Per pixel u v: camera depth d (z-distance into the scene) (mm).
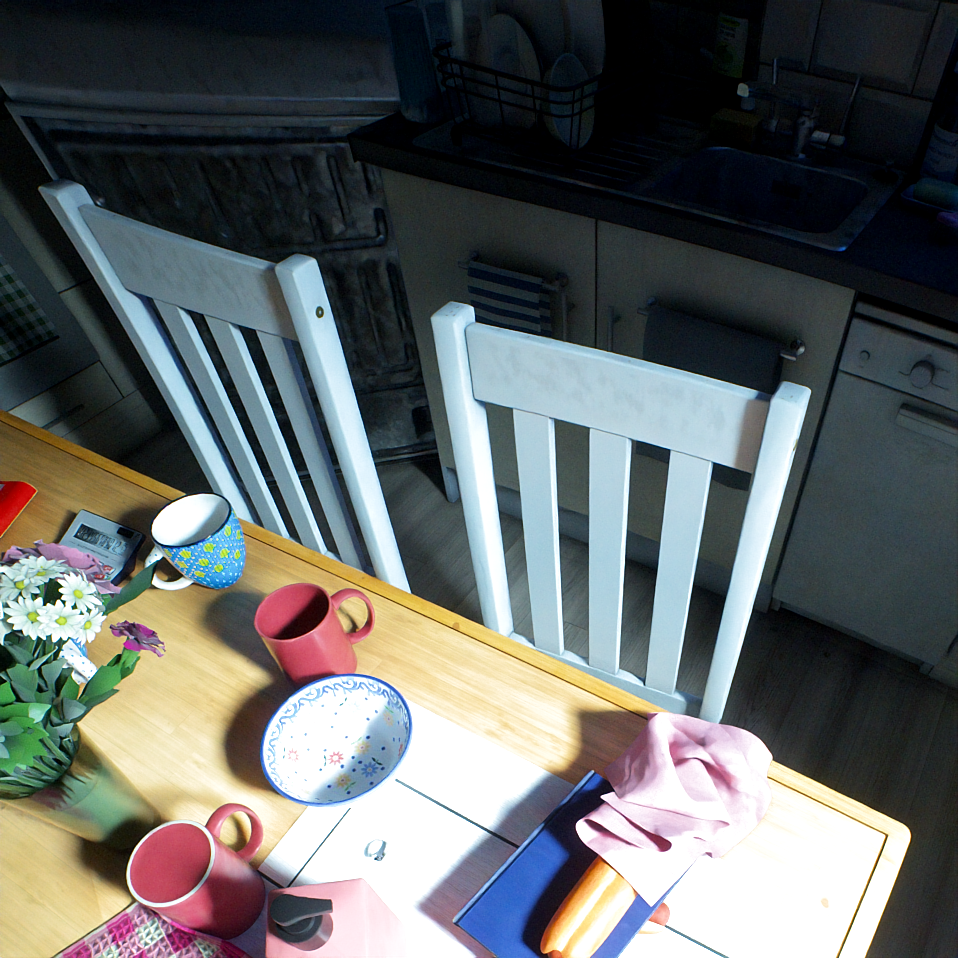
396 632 774
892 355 1085
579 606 1789
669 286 1157
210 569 744
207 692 724
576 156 1163
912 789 1575
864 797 1559
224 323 846
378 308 1607
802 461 1336
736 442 687
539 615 1063
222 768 680
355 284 1544
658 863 584
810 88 1151
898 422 1160
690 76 1395
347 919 483
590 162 1149
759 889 647
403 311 1636
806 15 1087
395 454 1989
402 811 667
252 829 620
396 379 1786
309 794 639
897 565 1440
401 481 2010
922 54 1064
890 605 1537
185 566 730
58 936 586
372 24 1266
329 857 640
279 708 643
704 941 620
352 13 1289
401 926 592
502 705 732
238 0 1269
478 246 1245
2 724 381
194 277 800
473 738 710
